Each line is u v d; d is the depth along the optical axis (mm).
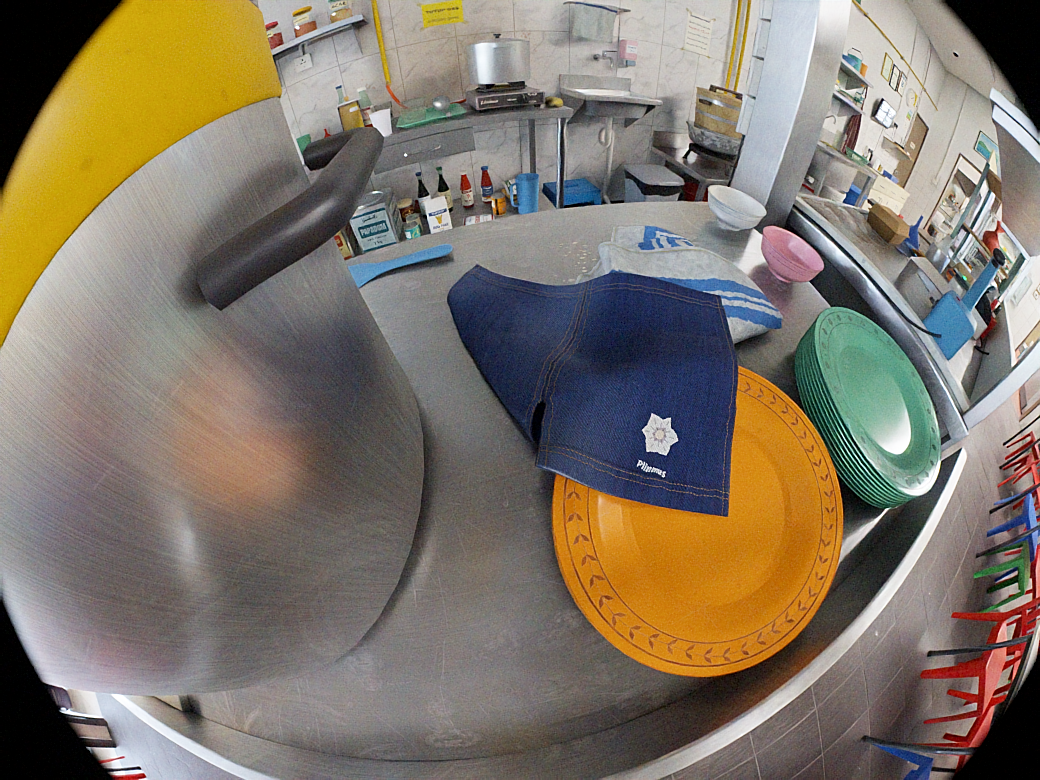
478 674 180
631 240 415
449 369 322
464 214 1634
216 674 58
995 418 916
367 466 155
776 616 152
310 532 110
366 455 155
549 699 168
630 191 1710
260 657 83
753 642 144
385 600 186
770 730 499
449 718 158
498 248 430
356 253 1485
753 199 451
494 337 318
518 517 245
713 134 1297
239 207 63
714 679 163
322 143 102
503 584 218
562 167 1305
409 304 376
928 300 350
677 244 339
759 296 321
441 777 109
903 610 577
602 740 136
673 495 217
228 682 67
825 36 133
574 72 1241
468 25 895
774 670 129
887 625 573
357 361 155
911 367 236
